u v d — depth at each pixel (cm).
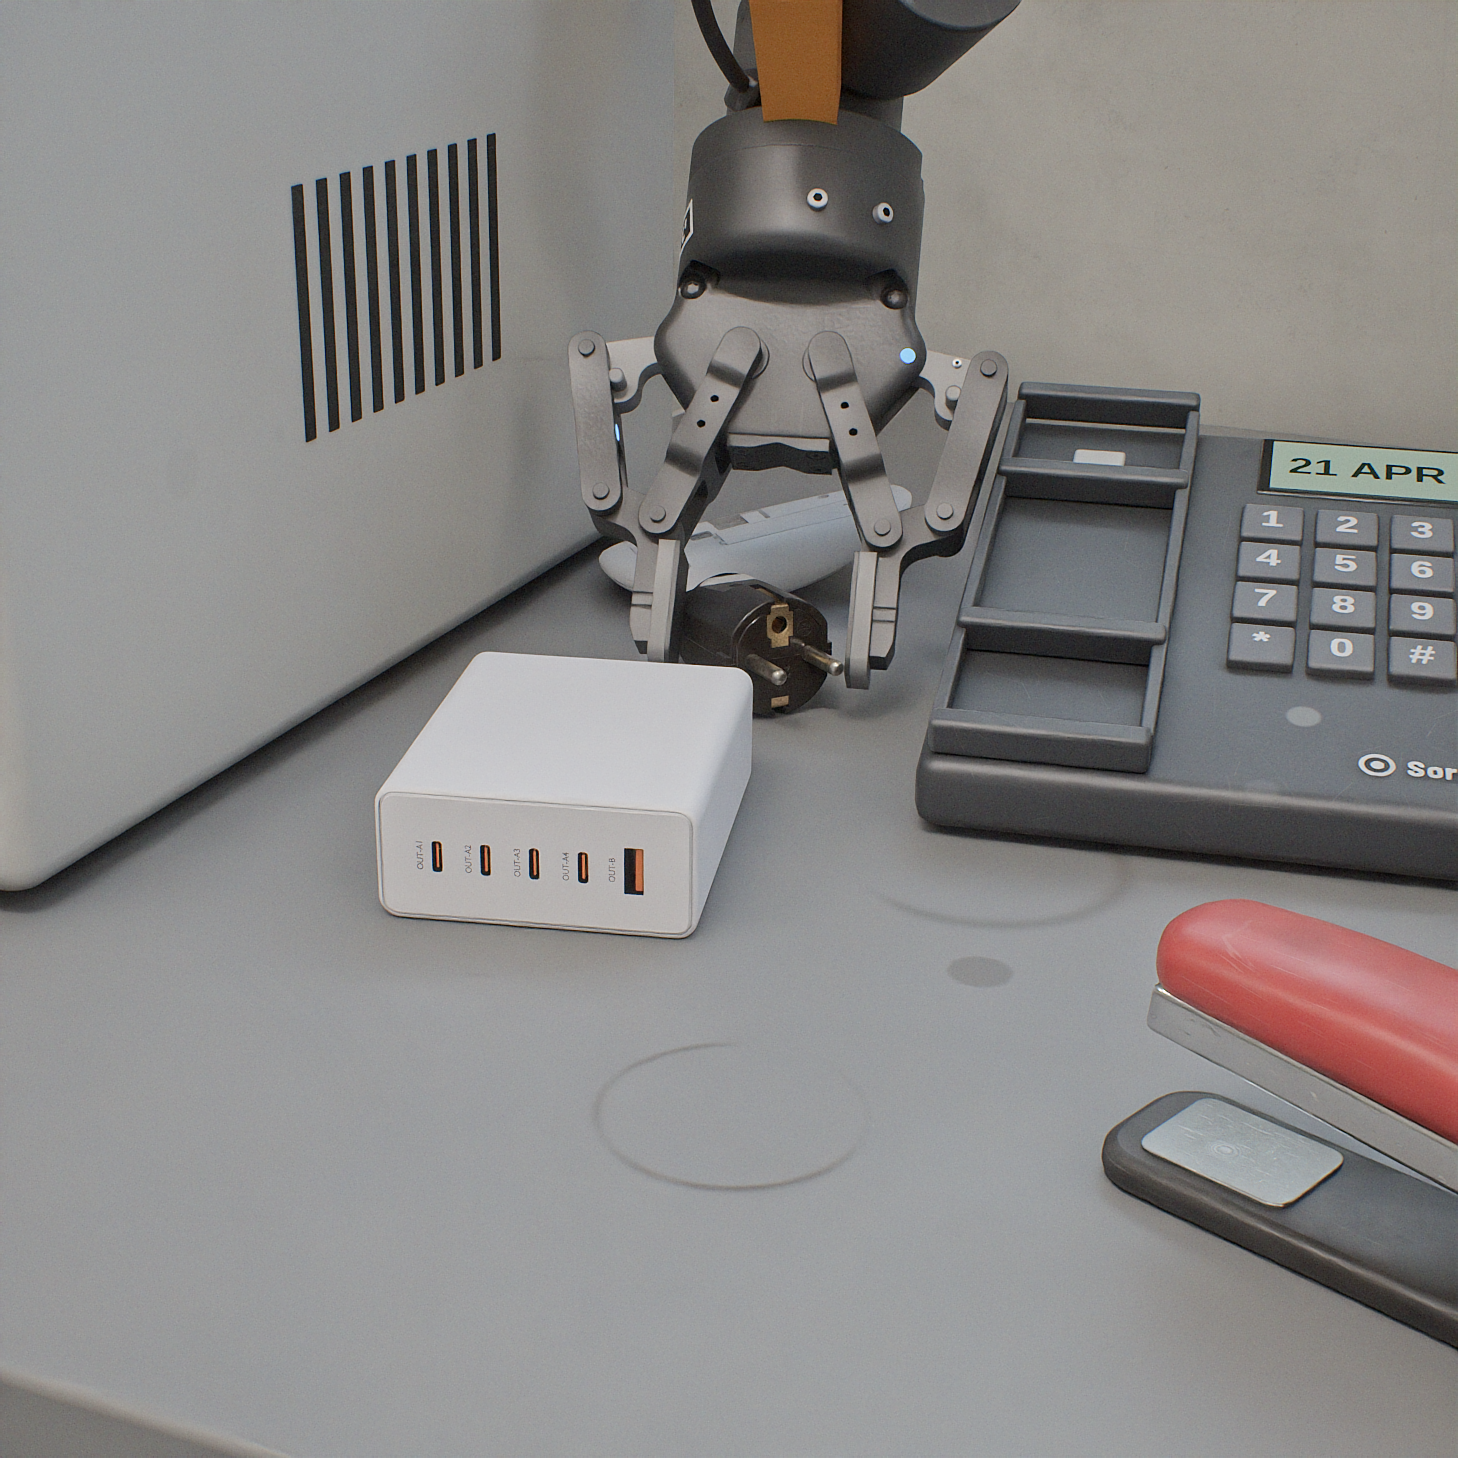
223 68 59.6
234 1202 47.0
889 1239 46.1
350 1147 48.9
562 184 77.5
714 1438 40.6
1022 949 57.5
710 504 91.9
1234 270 101.8
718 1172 48.2
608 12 78.5
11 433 54.3
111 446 57.8
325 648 68.4
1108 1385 42.1
